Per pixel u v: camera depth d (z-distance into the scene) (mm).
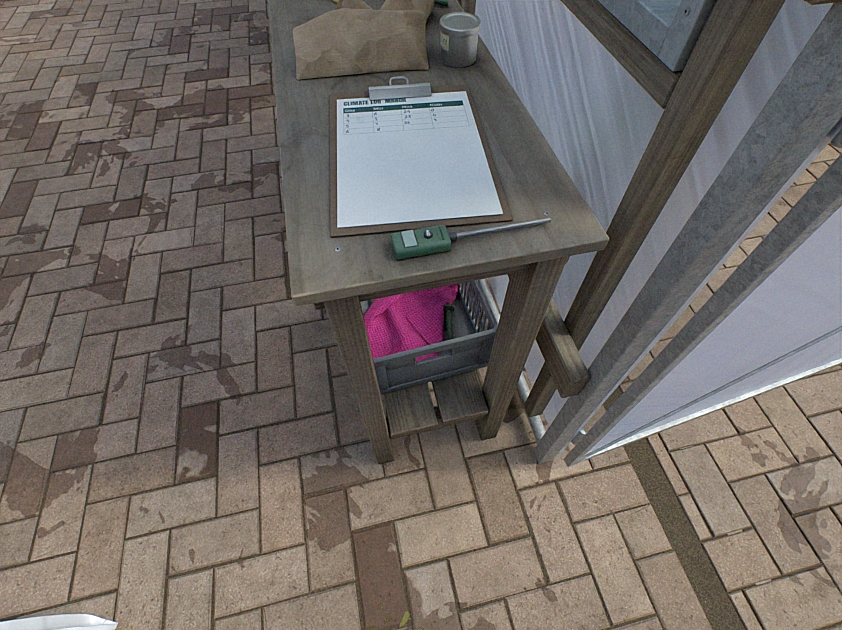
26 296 1496
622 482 1147
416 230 518
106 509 1115
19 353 1368
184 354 1364
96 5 2766
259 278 1534
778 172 393
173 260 1579
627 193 580
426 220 546
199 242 1628
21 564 1051
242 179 1824
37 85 2238
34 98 2172
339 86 727
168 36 2528
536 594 1011
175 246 1616
